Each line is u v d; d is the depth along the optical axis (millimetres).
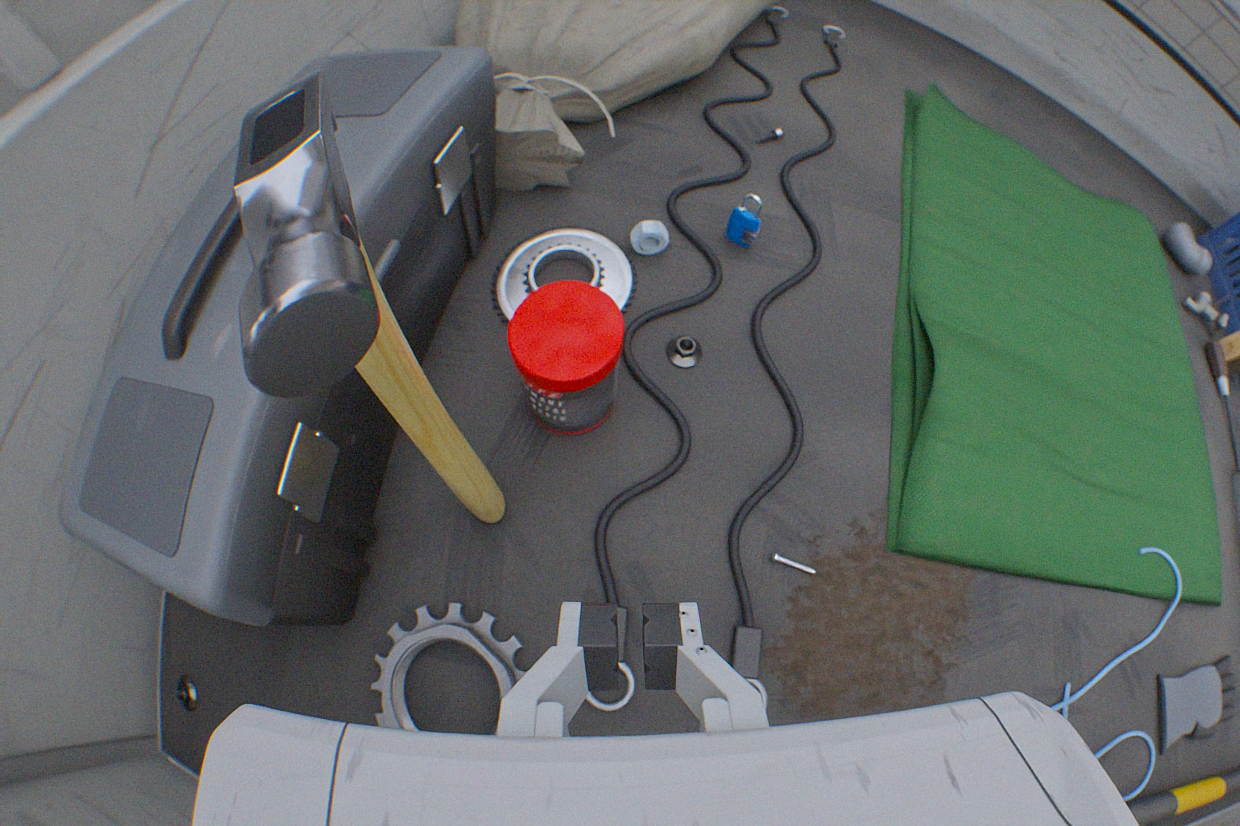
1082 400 625
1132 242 780
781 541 421
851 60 642
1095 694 525
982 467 496
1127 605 578
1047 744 109
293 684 231
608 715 335
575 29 338
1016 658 490
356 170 171
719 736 95
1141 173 1000
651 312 411
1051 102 901
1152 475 644
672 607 132
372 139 177
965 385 495
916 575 465
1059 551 533
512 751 77
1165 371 706
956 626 470
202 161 107
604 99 408
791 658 401
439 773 67
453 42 381
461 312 348
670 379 414
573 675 110
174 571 98
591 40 349
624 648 345
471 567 318
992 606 492
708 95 509
